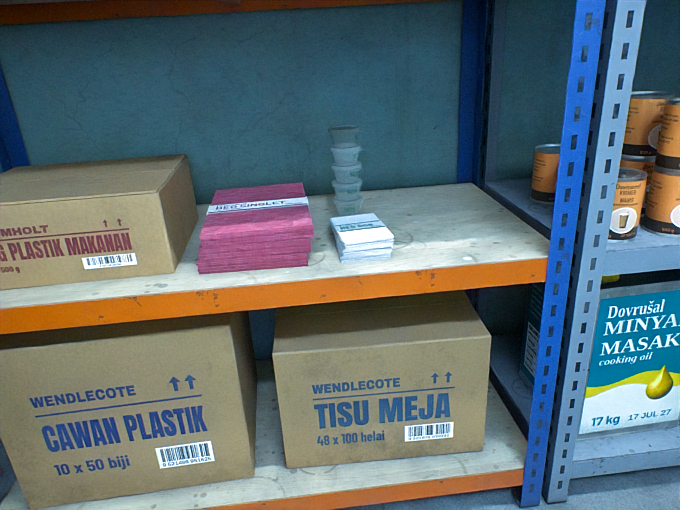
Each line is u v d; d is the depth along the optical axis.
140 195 0.737
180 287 0.741
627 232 0.798
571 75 0.667
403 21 1.039
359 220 0.864
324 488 0.917
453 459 0.964
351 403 0.912
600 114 0.695
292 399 0.900
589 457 0.950
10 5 0.953
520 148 1.167
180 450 0.901
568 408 0.887
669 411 0.991
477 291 1.266
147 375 0.835
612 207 0.747
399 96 1.095
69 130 1.053
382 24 1.037
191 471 0.923
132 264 0.775
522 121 1.144
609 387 0.945
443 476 0.928
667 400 0.979
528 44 1.081
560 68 1.108
